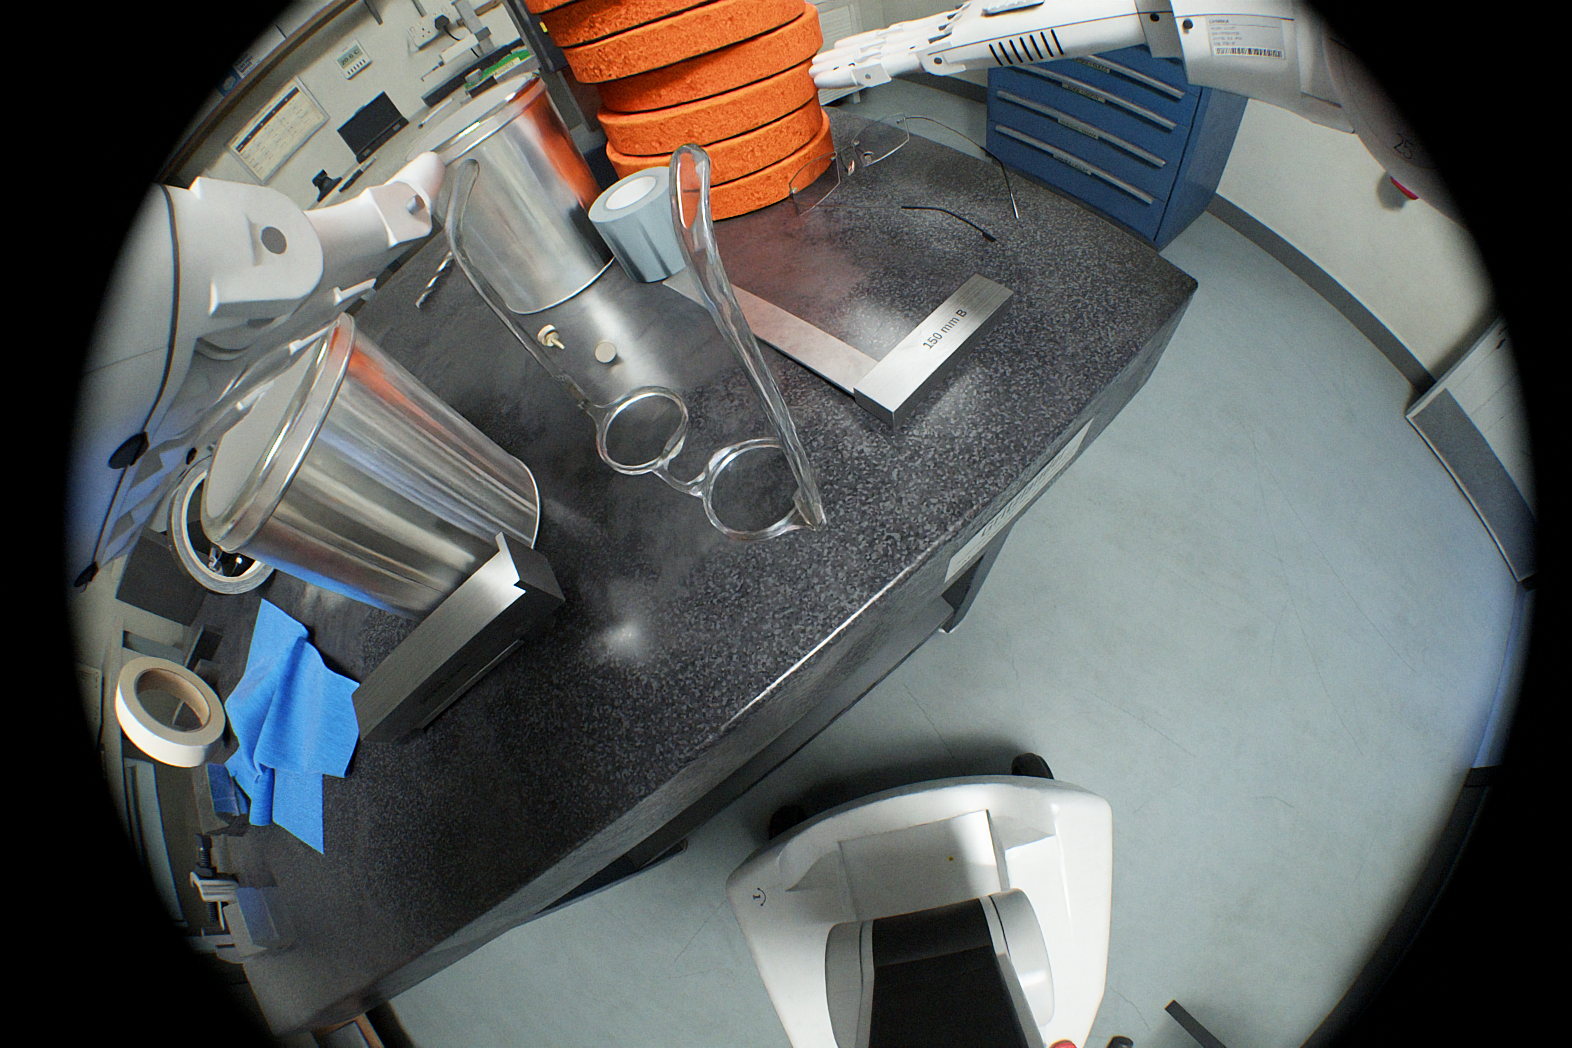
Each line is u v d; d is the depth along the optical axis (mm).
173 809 748
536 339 286
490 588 183
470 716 202
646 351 259
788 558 201
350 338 125
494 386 279
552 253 261
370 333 366
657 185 238
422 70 928
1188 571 973
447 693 192
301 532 119
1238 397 1087
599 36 170
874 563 194
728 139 240
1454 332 664
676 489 222
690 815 773
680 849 925
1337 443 968
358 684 218
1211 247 1291
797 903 581
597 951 900
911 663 1036
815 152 275
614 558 216
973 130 1723
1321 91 76
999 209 255
